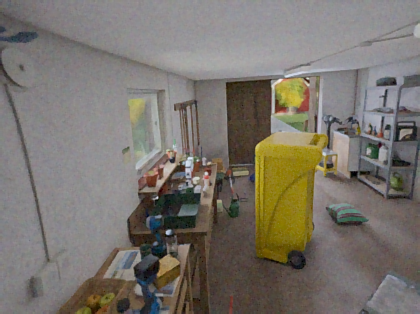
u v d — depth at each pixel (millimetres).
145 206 2337
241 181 5623
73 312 1265
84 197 1421
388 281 1560
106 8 905
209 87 6185
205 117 6352
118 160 1859
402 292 1494
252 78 6087
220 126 6382
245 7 972
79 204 1374
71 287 1300
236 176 5970
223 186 5387
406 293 1491
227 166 6605
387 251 3085
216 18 1093
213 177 3187
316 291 2525
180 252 1657
